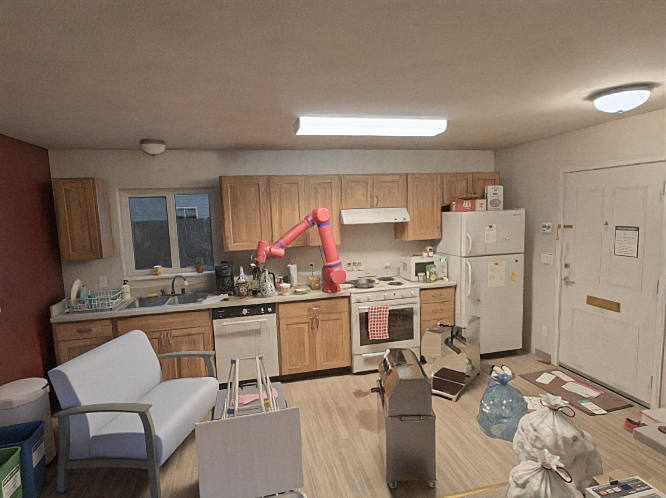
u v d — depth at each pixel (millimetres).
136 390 2744
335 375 3907
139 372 2813
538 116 2939
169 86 1946
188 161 3873
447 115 2797
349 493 2284
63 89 1933
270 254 3367
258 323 3605
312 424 3032
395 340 3950
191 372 3498
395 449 2250
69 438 2337
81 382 2361
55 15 1227
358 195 3995
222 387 3685
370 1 1211
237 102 2273
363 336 4195
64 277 3711
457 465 2495
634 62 1842
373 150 4330
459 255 3985
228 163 3967
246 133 3180
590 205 3465
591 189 3441
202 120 2682
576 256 3644
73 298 3362
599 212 3382
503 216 3965
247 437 1538
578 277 3634
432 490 2284
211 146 3740
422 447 2245
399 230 4347
